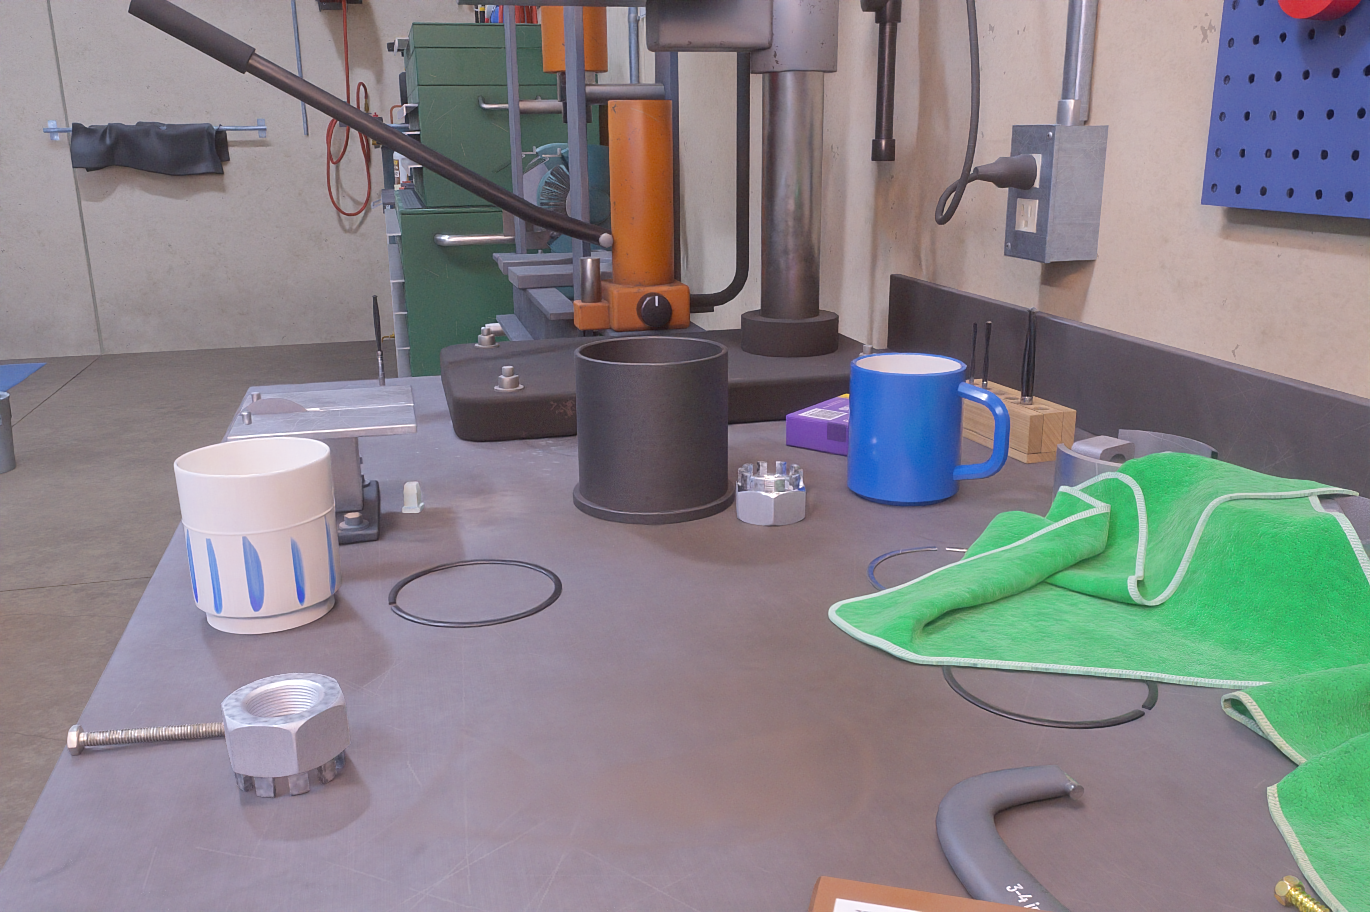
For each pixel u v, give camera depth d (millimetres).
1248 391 806
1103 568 671
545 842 431
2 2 5814
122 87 6048
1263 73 782
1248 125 799
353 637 609
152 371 5895
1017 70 1124
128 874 415
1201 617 599
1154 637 591
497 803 457
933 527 766
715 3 1042
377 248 6583
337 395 819
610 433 773
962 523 774
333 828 441
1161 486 691
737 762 484
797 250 1125
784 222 1119
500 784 470
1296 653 559
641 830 438
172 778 477
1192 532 628
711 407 780
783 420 1054
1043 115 1087
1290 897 388
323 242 6502
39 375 5829
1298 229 794
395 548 739
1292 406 767
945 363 837
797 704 532
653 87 1357
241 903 399
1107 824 438
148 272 6320
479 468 914
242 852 427
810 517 789
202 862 422
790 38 1059
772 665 572
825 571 692
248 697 476
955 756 487
